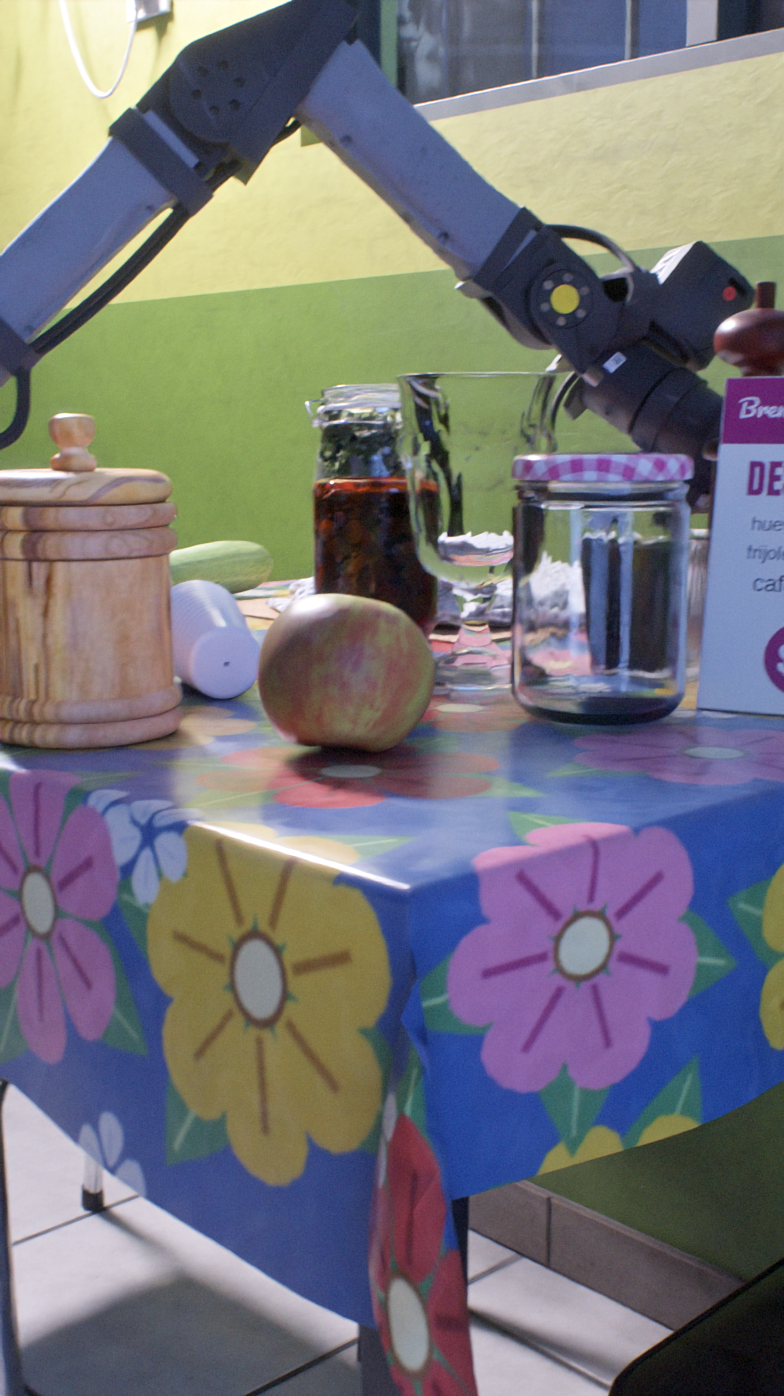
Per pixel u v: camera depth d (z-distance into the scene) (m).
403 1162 0.463
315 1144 0.523
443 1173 0.464
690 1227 1.566
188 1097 0.572
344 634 0.658
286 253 1.838
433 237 1.031
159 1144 0.585
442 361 1.676
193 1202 0.573
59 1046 0.639
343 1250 0.518
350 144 1.010
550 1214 1.697
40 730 0.697
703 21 1.462
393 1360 0.439
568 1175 1.680
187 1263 1.722
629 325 1.035
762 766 0.660
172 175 0.984
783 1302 0.800
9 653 0.701
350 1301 0.518
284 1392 1.490
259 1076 0.542
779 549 0.778
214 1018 0.559
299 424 1.855
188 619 0.834
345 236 1.763
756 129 1.372
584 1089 0.546
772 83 1.355
